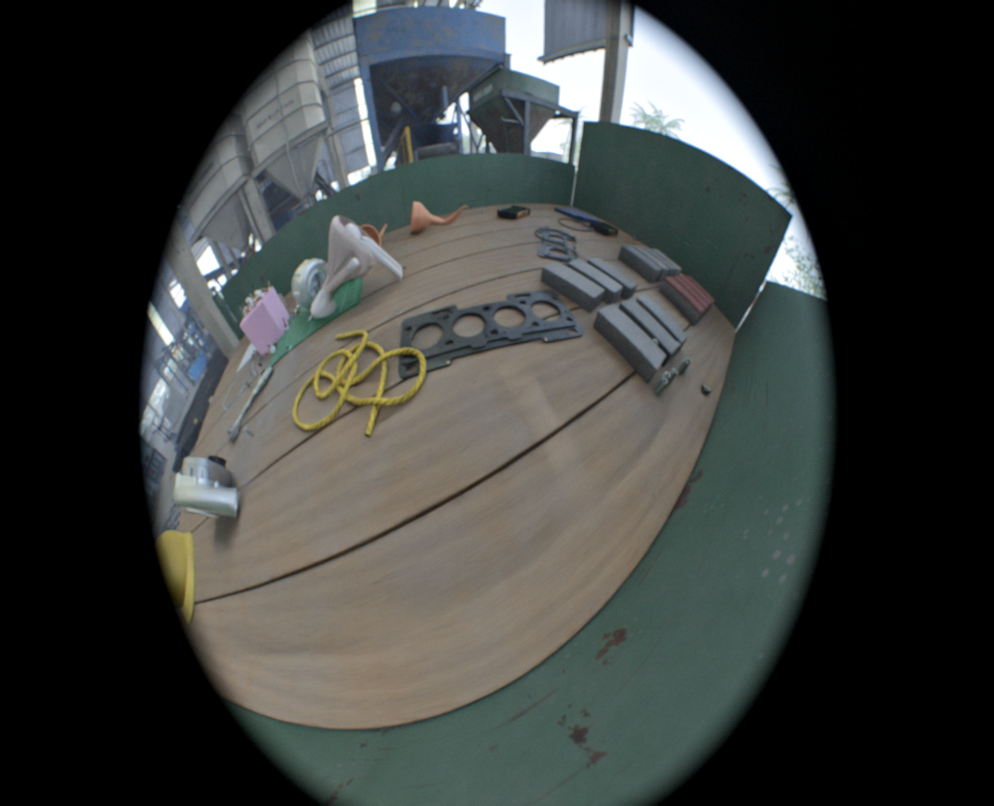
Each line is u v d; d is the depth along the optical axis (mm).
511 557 215
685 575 104
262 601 137
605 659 103
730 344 459
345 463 273
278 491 239
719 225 427
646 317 392
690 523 154
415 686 136
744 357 263
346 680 122
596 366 359
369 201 809
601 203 1131
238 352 573
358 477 263
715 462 181
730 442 164
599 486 249
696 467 240
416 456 280
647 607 118
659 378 345
